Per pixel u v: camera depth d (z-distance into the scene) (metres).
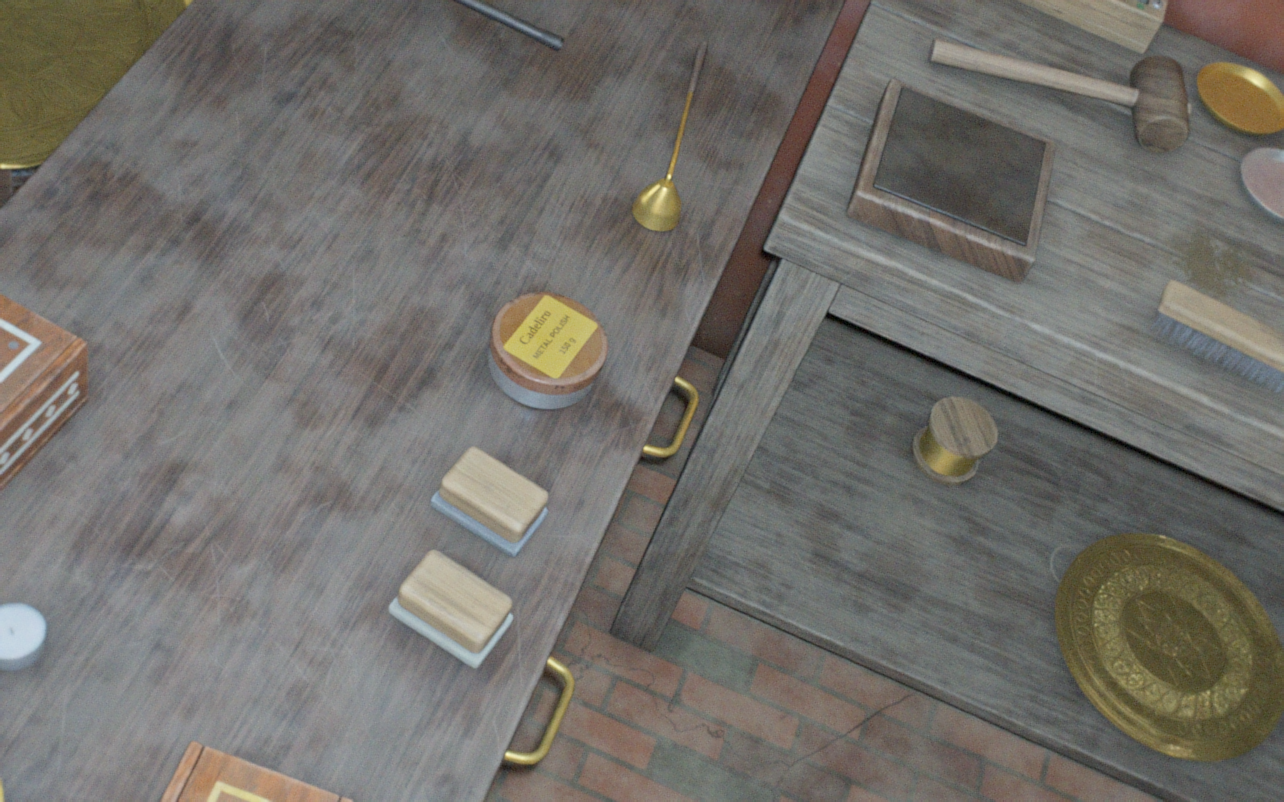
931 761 2.099
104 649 1.062
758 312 1.619
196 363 1.214
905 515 2.100
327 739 1.061
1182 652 2.051
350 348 1.256
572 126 1.464
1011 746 2.141
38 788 0.998
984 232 1.488
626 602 2.035
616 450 1.257
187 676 1.064
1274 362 1.471
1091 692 1.983
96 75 1.873
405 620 1.120
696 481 1.828
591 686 2.048
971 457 2.100
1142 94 1.668
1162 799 2.147
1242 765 1.990
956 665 1.979
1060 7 1.768
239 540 1.133
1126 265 1.559
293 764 1.045
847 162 1.553
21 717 1.022
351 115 1.407
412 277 1.313
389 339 1.270
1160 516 2.203
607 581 2.147
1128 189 1.629
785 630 1.976
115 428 1.164
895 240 1.504
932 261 1.498
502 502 1.163
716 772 2.018
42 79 1.850
